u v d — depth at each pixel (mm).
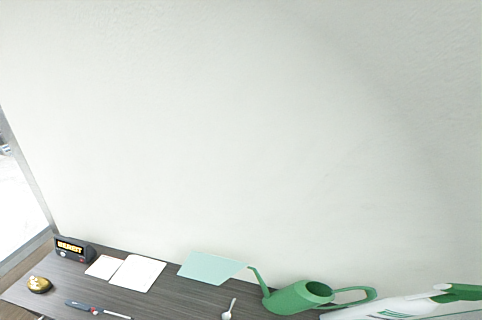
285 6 197
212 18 218
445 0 170
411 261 384
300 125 269
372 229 357
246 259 540
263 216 408
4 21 280
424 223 320
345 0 184
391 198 306
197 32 230
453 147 240
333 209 349
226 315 546
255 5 202
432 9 175
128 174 431
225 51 235
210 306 570
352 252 411
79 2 241
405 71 206
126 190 472
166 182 416
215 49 237
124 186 464
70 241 616
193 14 220
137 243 652
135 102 311
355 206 333
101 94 317
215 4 210
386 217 332
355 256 417
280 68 232
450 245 336
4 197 930
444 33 182
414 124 235
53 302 587
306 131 272
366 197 316
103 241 715
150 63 266
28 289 617
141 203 492
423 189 284
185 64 256
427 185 278
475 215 289
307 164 305
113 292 605
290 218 392
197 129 314
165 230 549
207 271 549
